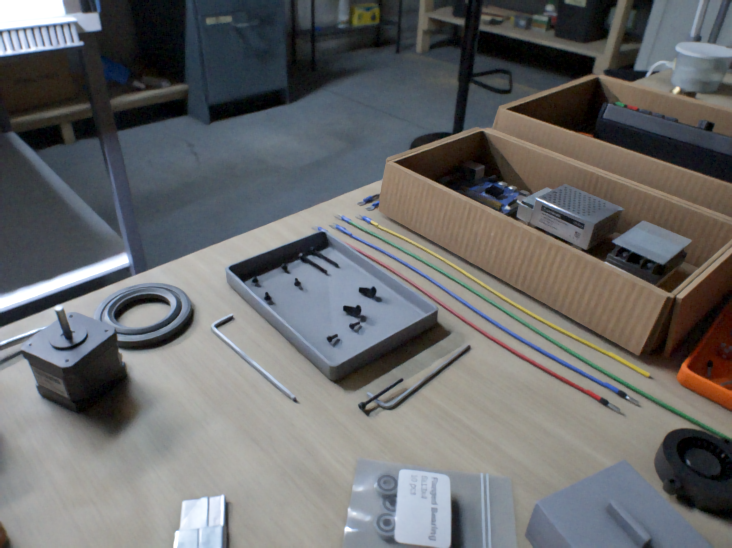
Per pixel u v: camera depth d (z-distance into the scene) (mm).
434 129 2873
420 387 391
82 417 359
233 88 2792
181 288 472
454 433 360
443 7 4521
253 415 366
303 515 311
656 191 530
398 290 469
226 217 2075
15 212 1597
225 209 2123
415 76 3614
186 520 302
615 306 422
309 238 519
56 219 1575
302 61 3796
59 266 1394
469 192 607
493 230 485
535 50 4092
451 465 341
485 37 4348
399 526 295
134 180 2287
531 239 460
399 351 420
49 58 2436
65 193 1699
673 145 653
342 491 324
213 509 308
